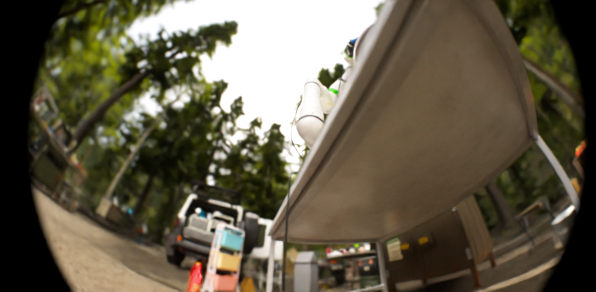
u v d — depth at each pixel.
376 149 0.469
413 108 0.358
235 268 1.522
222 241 1.591
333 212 0.851
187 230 2.509
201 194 3.079
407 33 0.207
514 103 0.293
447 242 0.951
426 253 1.100
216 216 3.294
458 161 0.533
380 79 0.276
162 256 2.908
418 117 0.377
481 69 0.250
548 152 0.265
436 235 1.089
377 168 0.542
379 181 0.610
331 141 0.420
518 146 0.471
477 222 0.973
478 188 0.730
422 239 1.166
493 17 0.129
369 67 0.276
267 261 2.681
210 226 2.968
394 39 0.242
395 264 1.378
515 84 0.237
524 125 0.357
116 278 0.393
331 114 0.390
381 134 0.425
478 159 0.533
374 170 0.551
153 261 1.683
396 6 0.190
